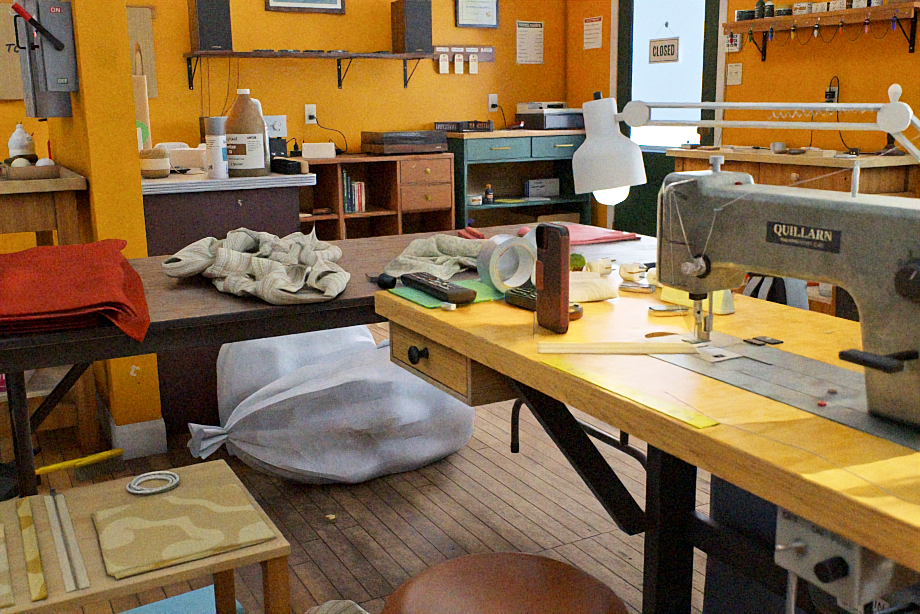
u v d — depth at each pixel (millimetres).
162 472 1607
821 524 862
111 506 1493
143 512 1445
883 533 803
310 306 1788
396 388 2731
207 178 3119
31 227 2836
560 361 1267
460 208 5848
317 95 5668
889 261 988
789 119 4815
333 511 2572
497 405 3447
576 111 6136
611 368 1238
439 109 6081
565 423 1549
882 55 4296
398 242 2544
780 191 1152
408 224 6108
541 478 2776
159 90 5222
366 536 2420
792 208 1096
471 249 2149
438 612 1192
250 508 1467
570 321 1504
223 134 3061
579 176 1427
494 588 1245
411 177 5570
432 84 6025
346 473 2690
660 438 1056
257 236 2114
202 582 2199
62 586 1246
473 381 1502
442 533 2432
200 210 3084
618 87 6010
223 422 2965
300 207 5730
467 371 1505
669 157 5657
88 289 1713
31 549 1345
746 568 1593
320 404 2629
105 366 3026
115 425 2951
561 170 6493
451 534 2425
